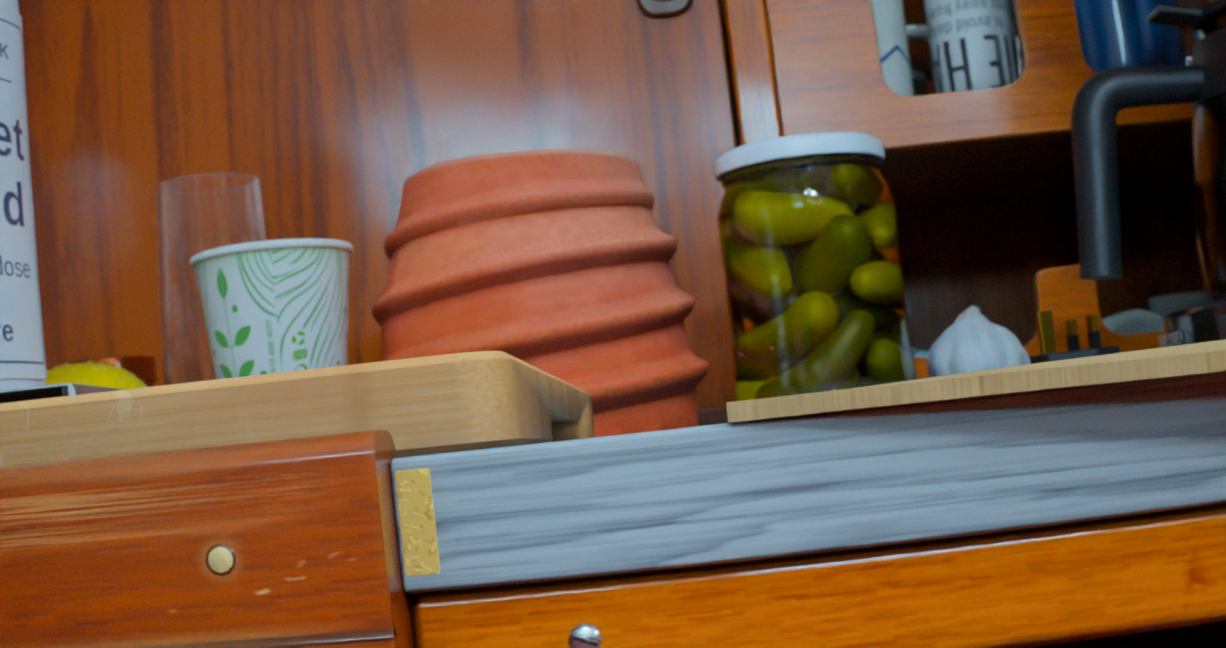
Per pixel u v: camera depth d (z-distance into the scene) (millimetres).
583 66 950
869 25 930
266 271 735
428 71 957
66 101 975
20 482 321
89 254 968
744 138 932
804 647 321
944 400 320
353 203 956
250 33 967
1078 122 713
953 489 318
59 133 974
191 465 319
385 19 961
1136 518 320
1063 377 306
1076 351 799
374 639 313
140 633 317
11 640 319
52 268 969
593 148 946
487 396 354
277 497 316
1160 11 709
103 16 976
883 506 319
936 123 924
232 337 740
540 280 729
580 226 743
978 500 317
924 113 925
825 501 320
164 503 318
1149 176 1148
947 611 319
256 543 316
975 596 319
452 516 325
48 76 977
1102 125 708
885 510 319
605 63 949
